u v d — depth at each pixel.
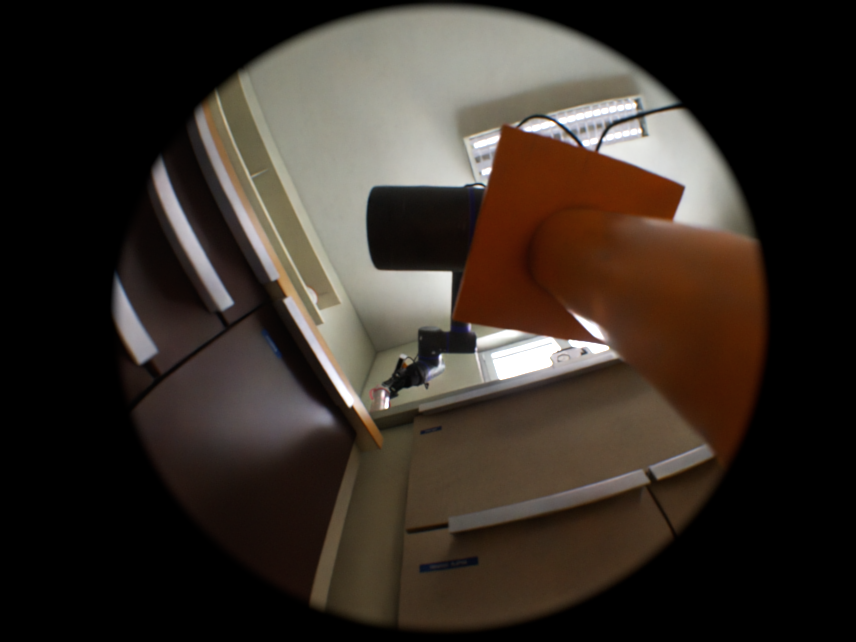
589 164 0.294
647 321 0.140
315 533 0.342
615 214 0.230
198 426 0.248
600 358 0.586
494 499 0.423
